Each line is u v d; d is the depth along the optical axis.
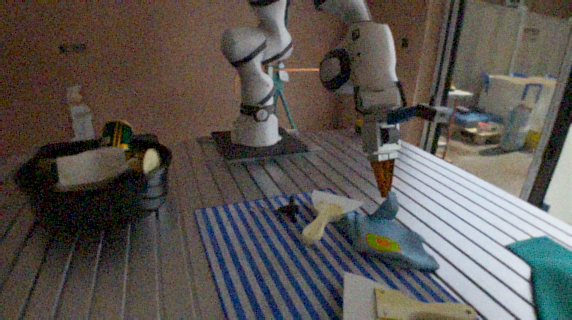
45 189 0.764
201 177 0.958
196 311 0.520
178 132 3.006
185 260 0.619
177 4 2.591
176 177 0.952
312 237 0.665
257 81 1.065
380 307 0.494
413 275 0.593
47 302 0.496
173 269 0.592
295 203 0.790
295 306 0.519
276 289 0.552
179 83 2.842
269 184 0.933
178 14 2.624
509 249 0.677
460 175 1.044
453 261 0.638
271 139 1.164
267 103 1.111
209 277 0.578
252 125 1.125
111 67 2.592
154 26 2.593
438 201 0.873
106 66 2.575
